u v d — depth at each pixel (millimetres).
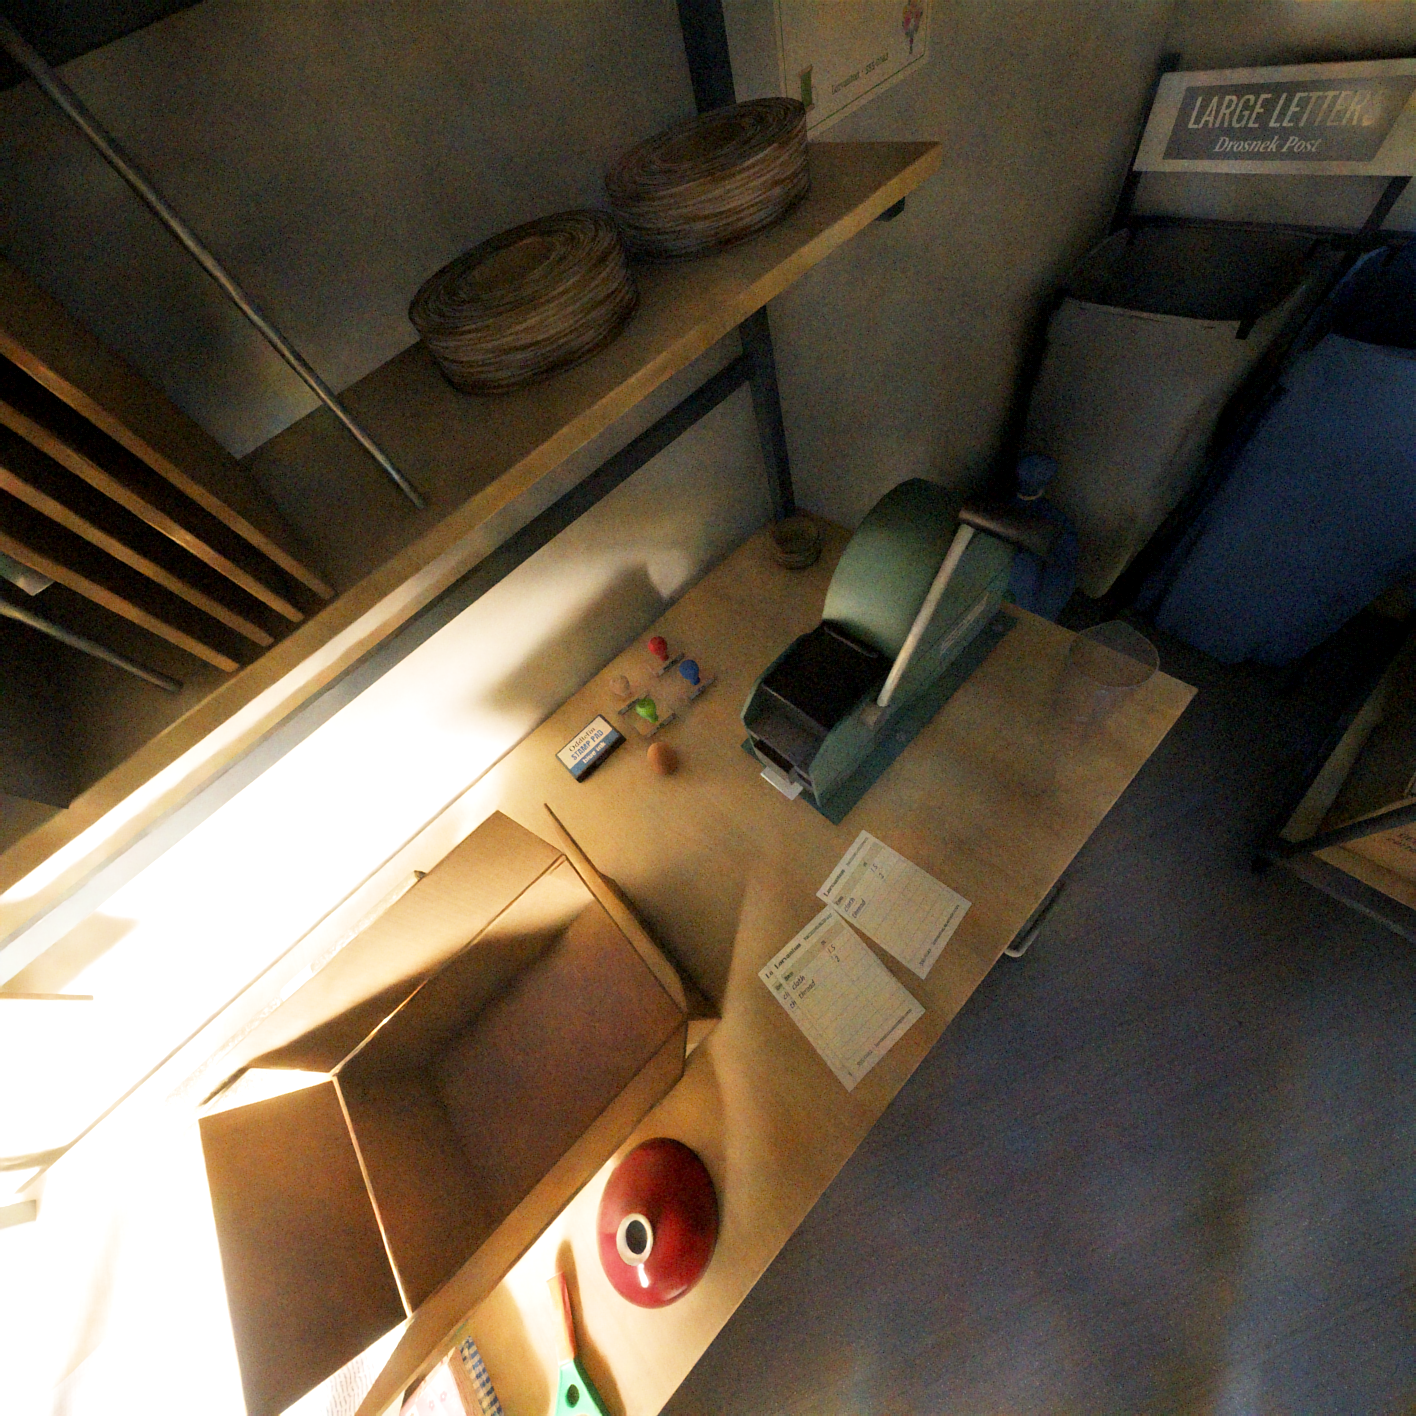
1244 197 1166
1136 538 1470
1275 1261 984
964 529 488
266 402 480
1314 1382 910
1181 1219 1037
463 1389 493
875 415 1117
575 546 786
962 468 1543
